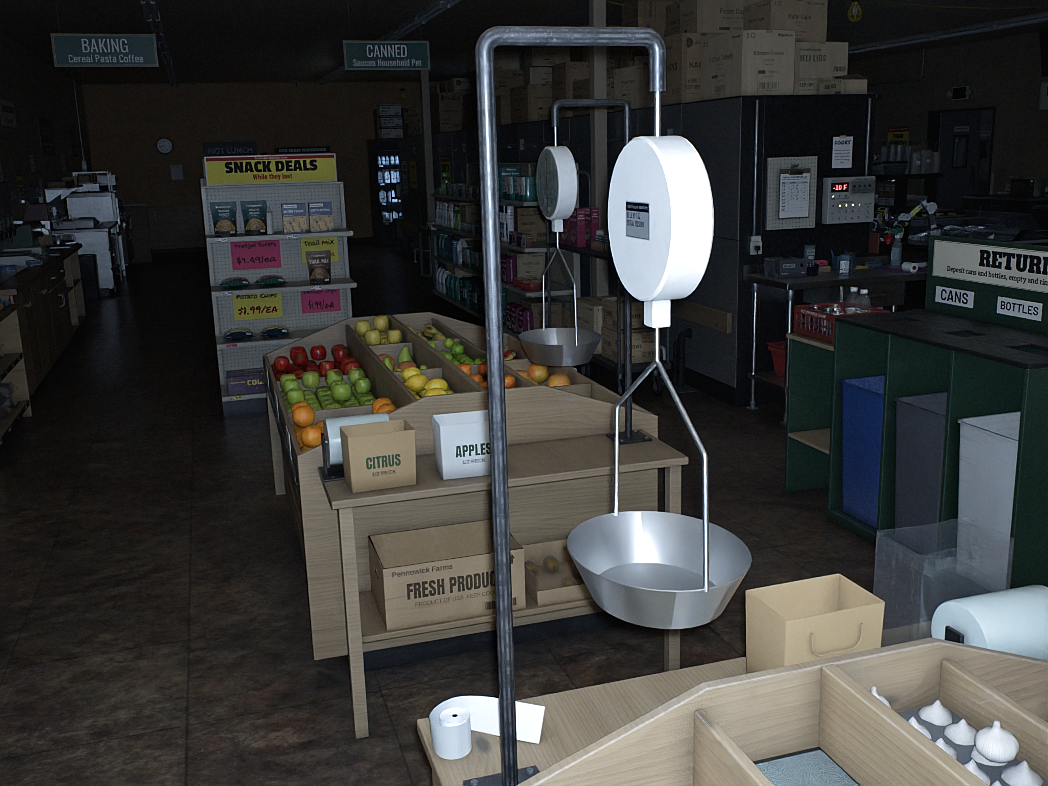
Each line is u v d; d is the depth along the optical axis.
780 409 6.733
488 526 3.388
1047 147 14.384
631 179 1.395
